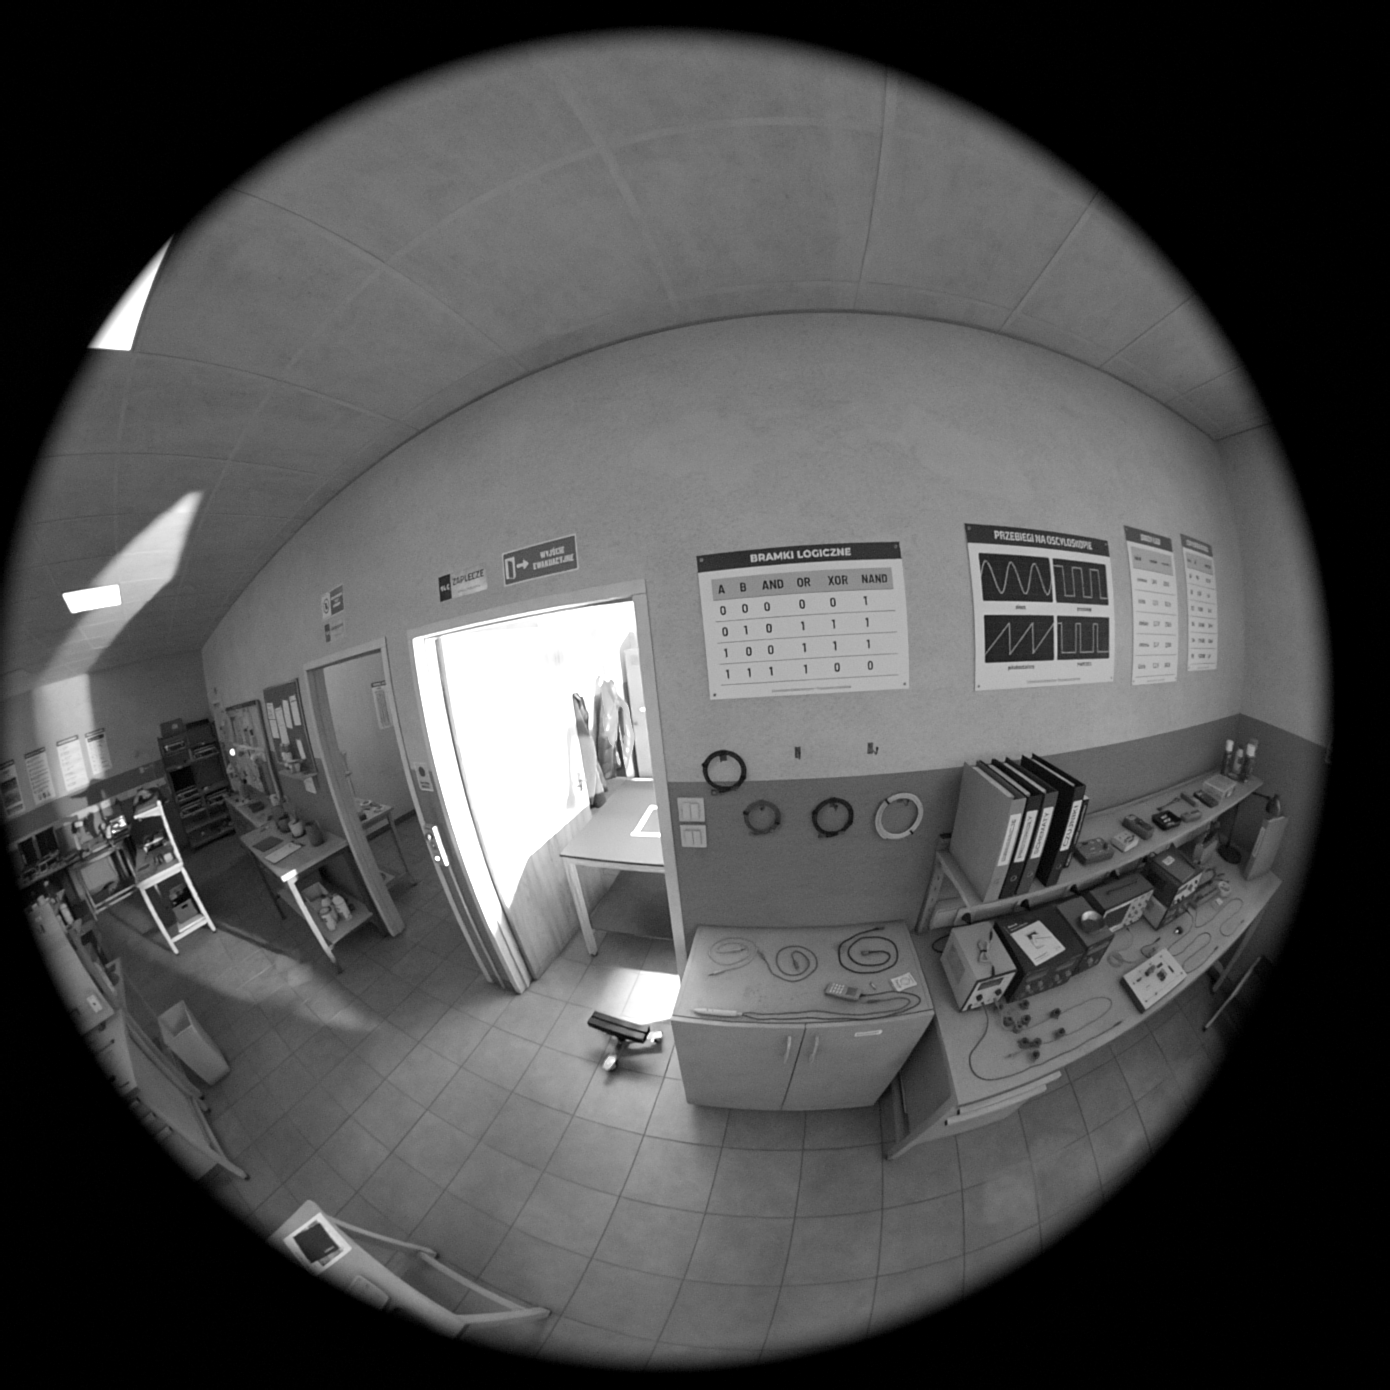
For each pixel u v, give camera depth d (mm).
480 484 1178
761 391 885
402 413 1021
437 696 1495
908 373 737
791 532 964
